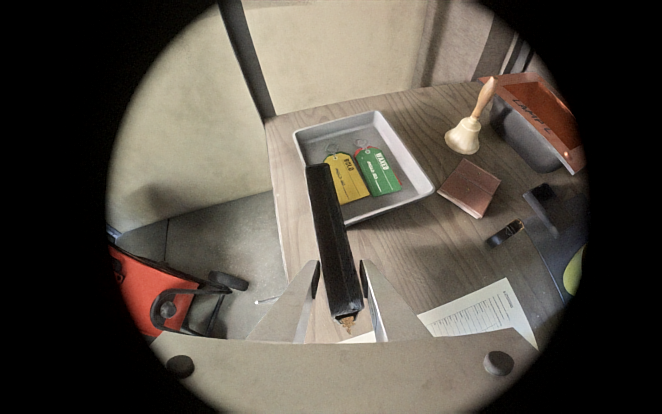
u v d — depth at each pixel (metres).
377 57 0.883
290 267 0.341
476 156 0.452
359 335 0.291
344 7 0.681
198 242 1.260
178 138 0.908
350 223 0.343
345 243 0.140
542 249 0.341
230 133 0.987
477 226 0.370
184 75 0.699
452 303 0.308
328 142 0.475
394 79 1.001
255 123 0.987
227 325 1.030
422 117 0.516
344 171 0.427
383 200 0.397
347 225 0.362
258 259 1.207
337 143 0.473
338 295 0.126
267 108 0.510
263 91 0.470
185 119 0.847
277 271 1.172
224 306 1.077
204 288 1.123
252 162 1.187
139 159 0.909
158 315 0.618
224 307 1.075
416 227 0.371
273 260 1.203
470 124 0.419
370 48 0.841
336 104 0.546
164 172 1.033
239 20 0.333
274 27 0.675
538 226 0.363
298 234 0.369
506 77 0.433
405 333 0.072
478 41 0.576
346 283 0.133
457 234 0.363
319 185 0.168
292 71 0.835
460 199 0.384
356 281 0.127
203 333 1.005
